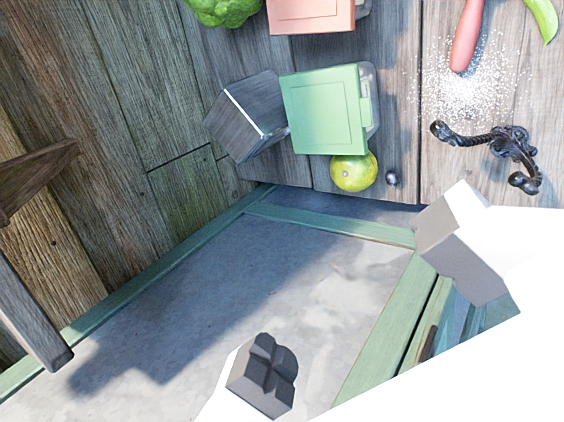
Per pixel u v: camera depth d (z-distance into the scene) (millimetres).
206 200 789
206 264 646
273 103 578
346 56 533
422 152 541
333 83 469
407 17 462
